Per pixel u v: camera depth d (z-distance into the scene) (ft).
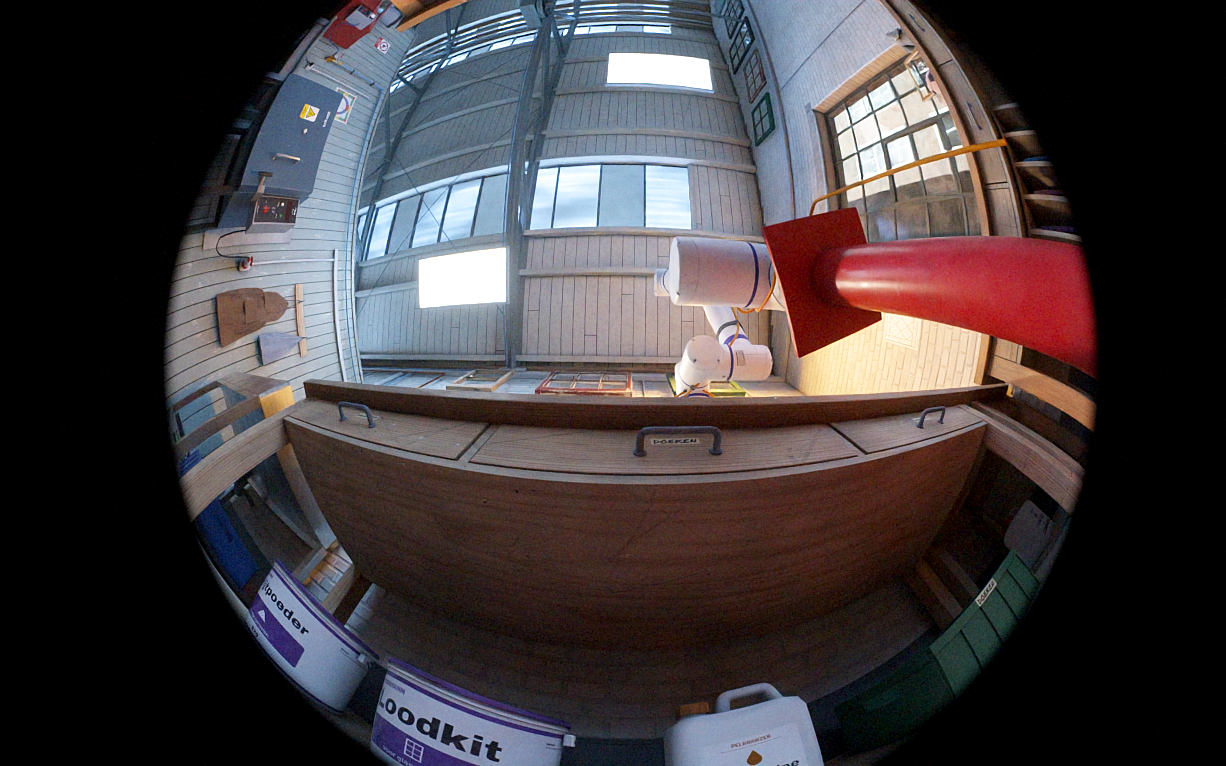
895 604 1.470
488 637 1.681
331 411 1.359
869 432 1.365
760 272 1.837
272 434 0.917
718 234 10.798
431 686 0.384
